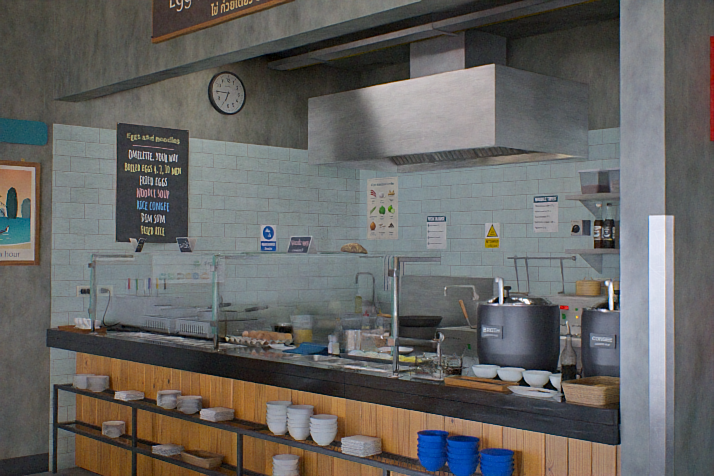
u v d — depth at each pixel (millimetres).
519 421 3139
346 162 6897
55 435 5790
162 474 5163
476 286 6584
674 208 2836
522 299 3667
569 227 6187
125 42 5226
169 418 5120
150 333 5510
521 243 6474
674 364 2825
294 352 4504
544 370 3643
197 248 6613
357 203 7679
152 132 6362
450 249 6955
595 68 6062
